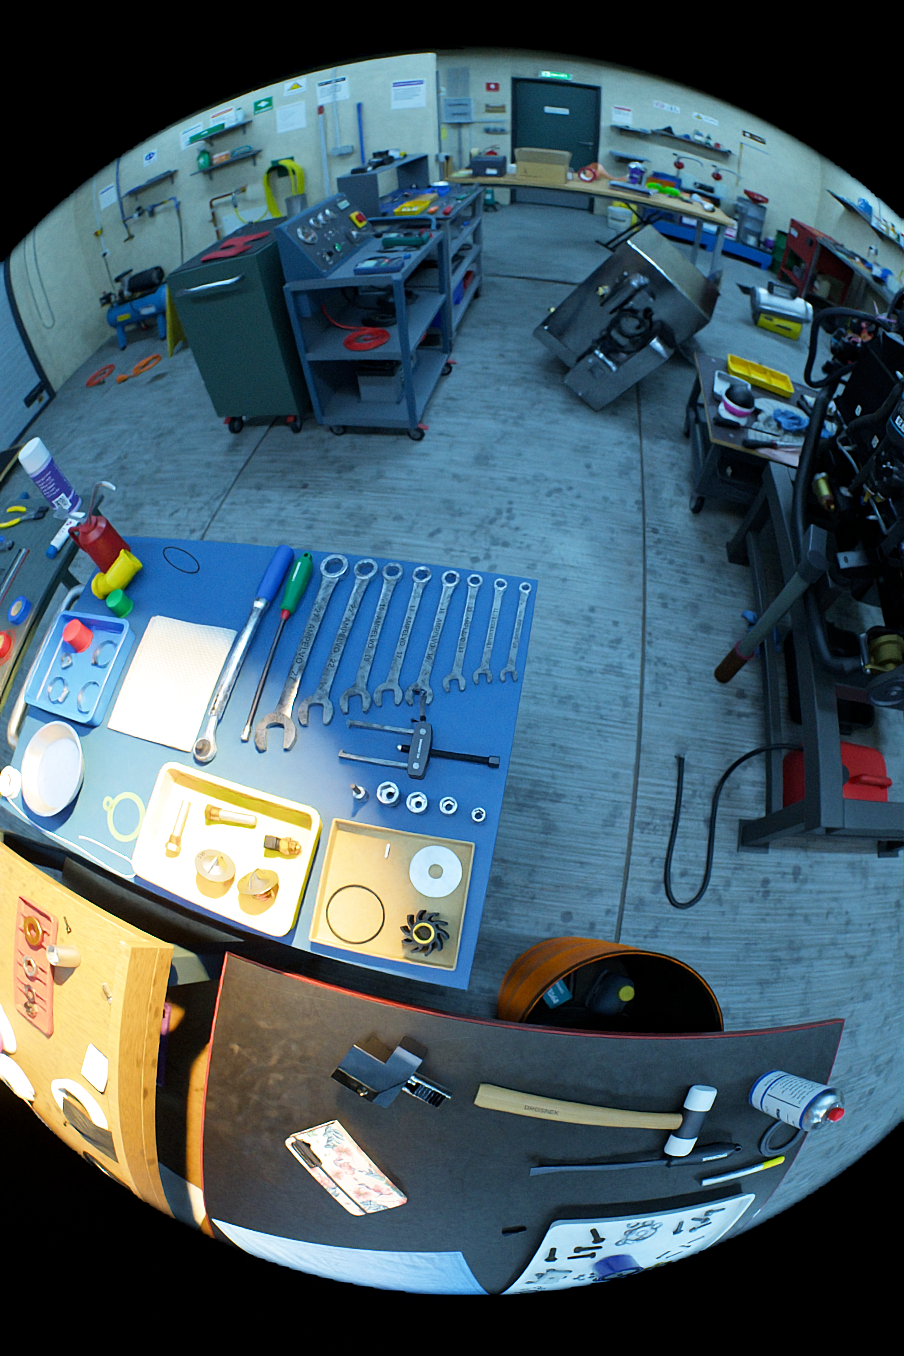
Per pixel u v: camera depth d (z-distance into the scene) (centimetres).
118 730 65.1
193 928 89.0
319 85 122.5
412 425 201.4
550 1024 97.9
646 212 401.2
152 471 215.4
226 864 56.3
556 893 133.5
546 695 159.8
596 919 129.8
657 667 163.6
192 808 60.3
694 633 169.2
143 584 77.2
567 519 191.8
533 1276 29.0
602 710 157.3
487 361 244.5
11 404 233.1
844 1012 107.9
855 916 122.7
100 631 72.8
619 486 200.3
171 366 267.7
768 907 127.7
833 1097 31.0
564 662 164.8
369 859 58.0
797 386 173.7
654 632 169.4
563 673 163.1
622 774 148.2
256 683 68.7
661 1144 43.6
